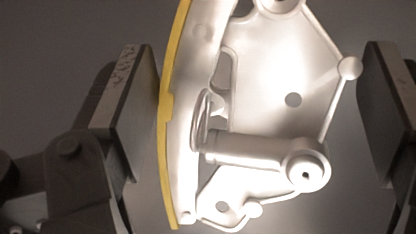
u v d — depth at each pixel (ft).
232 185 0.436
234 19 0.361
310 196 1.581
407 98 0.272
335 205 1.585
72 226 0.193
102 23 1.382
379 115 0.305
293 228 1.658
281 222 1.651
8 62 1.489
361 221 1.604
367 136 0.338
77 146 0.250
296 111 0.386
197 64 0.377
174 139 0.415
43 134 1.608
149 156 1.590
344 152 1.482
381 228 1.608
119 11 1.357
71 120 1.564
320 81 0.369
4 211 0.254
